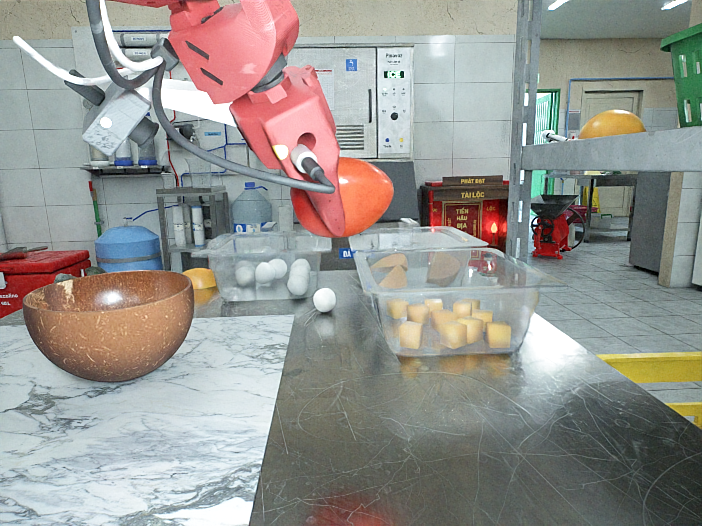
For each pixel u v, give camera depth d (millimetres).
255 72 219
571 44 7140
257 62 215
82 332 291
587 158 423
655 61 7260
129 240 2774
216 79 237
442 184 2930
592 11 5849
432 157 3146
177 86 243
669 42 487
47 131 2980
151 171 3054
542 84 7241
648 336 2508
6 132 2968
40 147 2998
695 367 615
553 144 486
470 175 3185
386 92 2439
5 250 3099
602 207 7809
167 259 2733
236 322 474
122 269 2780
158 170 3055
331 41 2959
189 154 3045
